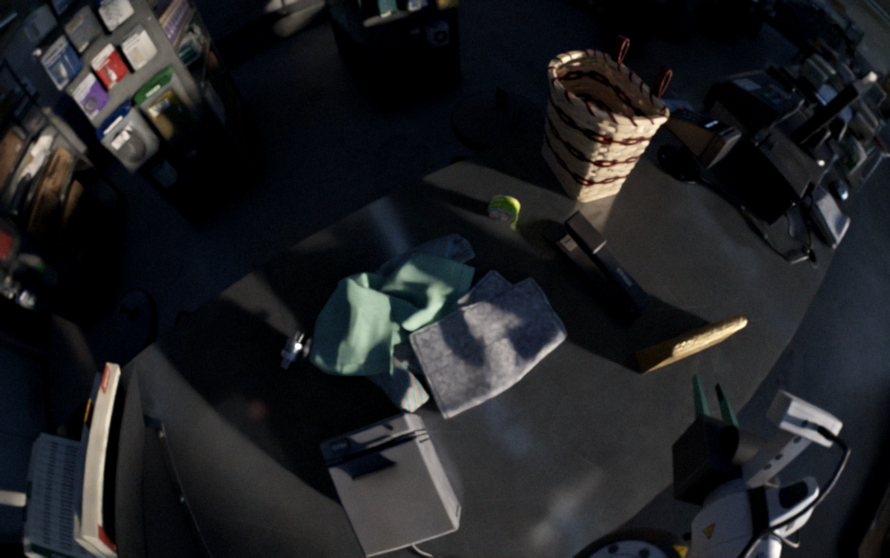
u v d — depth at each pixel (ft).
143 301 2.840
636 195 2.090
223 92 5.871
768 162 1.729
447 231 2.008
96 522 0.503
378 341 1.720
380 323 1.721
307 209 6.116
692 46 8.964
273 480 1.485
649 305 1.647
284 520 1.400
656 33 9.091
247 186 6.433
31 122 3.583
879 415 3.648
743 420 4.335
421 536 1.089
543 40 8.340
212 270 5.714
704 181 2.122
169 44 2.950
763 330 1.697
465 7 9.423
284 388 1.681
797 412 0.535
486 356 1.662
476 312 1.771
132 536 0.715
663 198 2.083
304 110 7.354
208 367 1.722
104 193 7.212
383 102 6.786
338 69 8.024
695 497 0.789
